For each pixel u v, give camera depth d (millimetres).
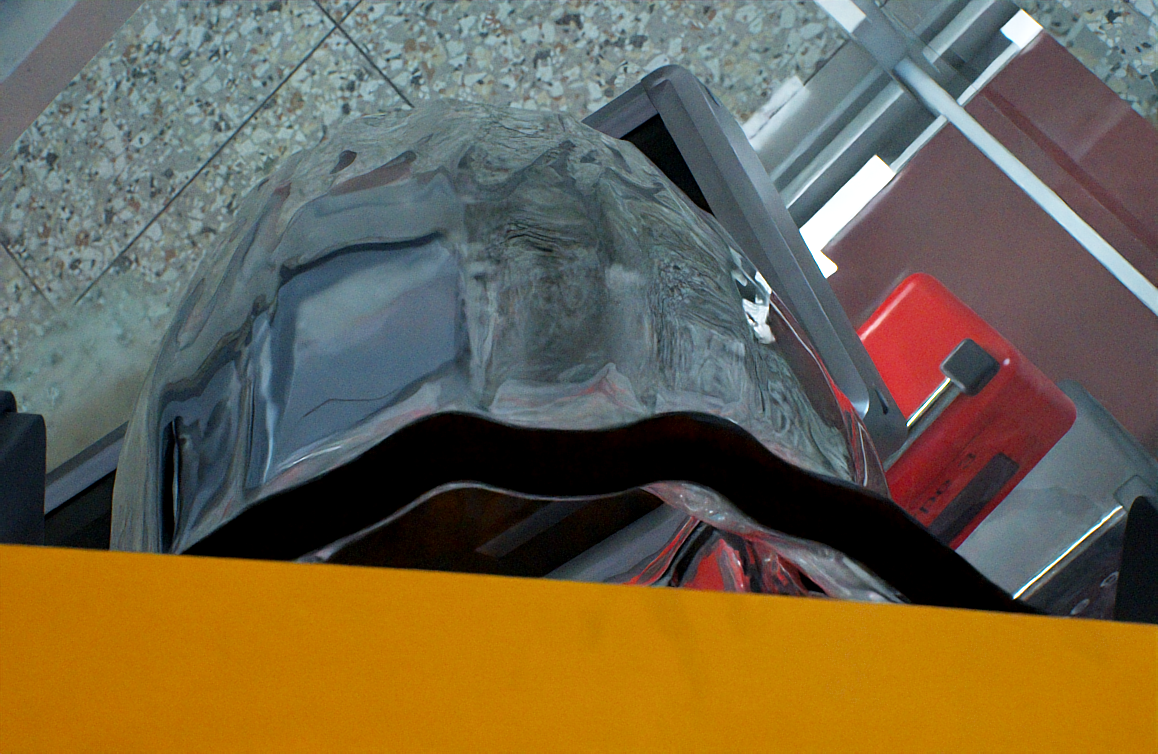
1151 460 815
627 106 453
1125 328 937
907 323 630
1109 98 1437
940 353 625
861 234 990
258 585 73
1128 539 147
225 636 68
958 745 64
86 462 486
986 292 963
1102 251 947
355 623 70
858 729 65
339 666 67
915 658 72
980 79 1473
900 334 630
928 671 70
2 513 133
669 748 62
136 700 63
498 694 65
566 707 65
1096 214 951
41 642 67
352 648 68
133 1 586
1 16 580
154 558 75
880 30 965
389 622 71
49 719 61
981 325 624
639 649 70
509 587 75
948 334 625
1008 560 815
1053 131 1447
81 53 587
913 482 626
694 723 64
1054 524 811
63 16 574
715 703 66
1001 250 964
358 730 62
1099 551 804
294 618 70
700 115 447
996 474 668
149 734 61
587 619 73
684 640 71
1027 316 954
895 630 74
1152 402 927
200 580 73
